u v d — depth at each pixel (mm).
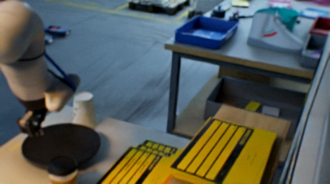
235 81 2511
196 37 1813
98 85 3063
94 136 1018
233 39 1951
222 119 880
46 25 4109
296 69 1656
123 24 4475
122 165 975
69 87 663
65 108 1215
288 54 1801
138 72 3317
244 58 1731
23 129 721
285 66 1671
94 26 4361
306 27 2193
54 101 644
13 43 504
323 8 2595
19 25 514
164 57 3645
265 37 1841
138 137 1092
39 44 584
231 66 1815
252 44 1887
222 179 664
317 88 878
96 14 4778
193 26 2081
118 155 1014
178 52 1890
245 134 793
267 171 721
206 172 679
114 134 1100
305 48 1719
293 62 1716
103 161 989
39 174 932
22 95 648
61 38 3967
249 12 2418
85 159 932
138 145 1056
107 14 4800
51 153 945
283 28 1800
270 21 1789
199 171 680
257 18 1804
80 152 954
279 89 2423
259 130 810
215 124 822
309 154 730
